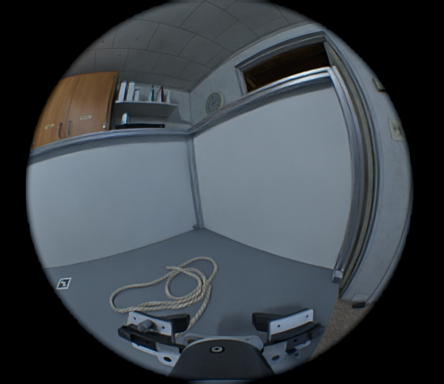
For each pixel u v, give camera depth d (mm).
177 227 652
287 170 333
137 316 60
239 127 429
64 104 307
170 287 290
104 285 231
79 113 442
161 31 374
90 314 98
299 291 217
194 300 238
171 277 326
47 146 167
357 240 513
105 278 264
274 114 321
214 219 642
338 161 218
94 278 242
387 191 267
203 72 1044
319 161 258
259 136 379
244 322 172
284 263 342
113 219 438
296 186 320
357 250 480
